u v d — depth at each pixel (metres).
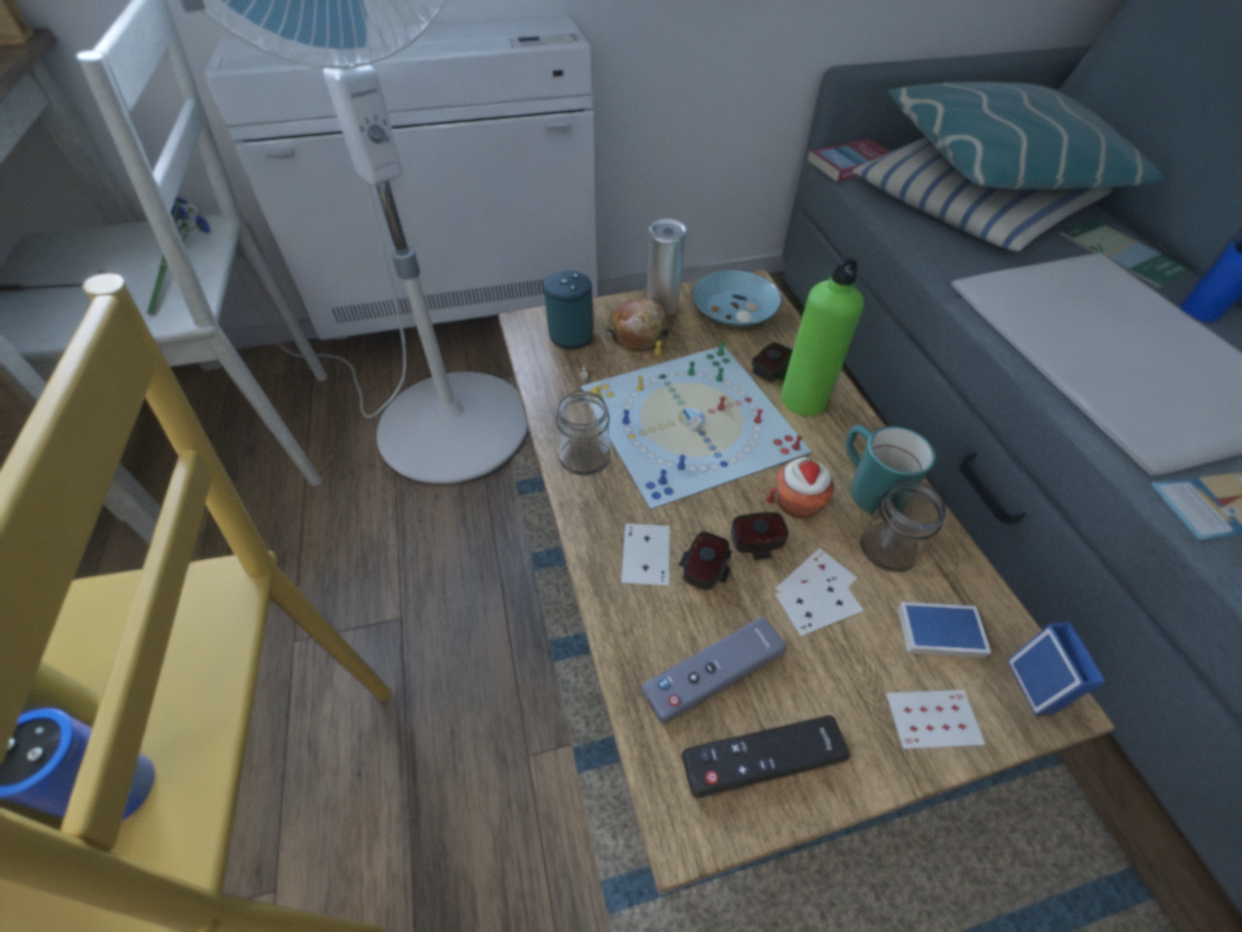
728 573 0.787
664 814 0.619
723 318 1.114
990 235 1.271
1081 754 1.084
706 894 0.946
